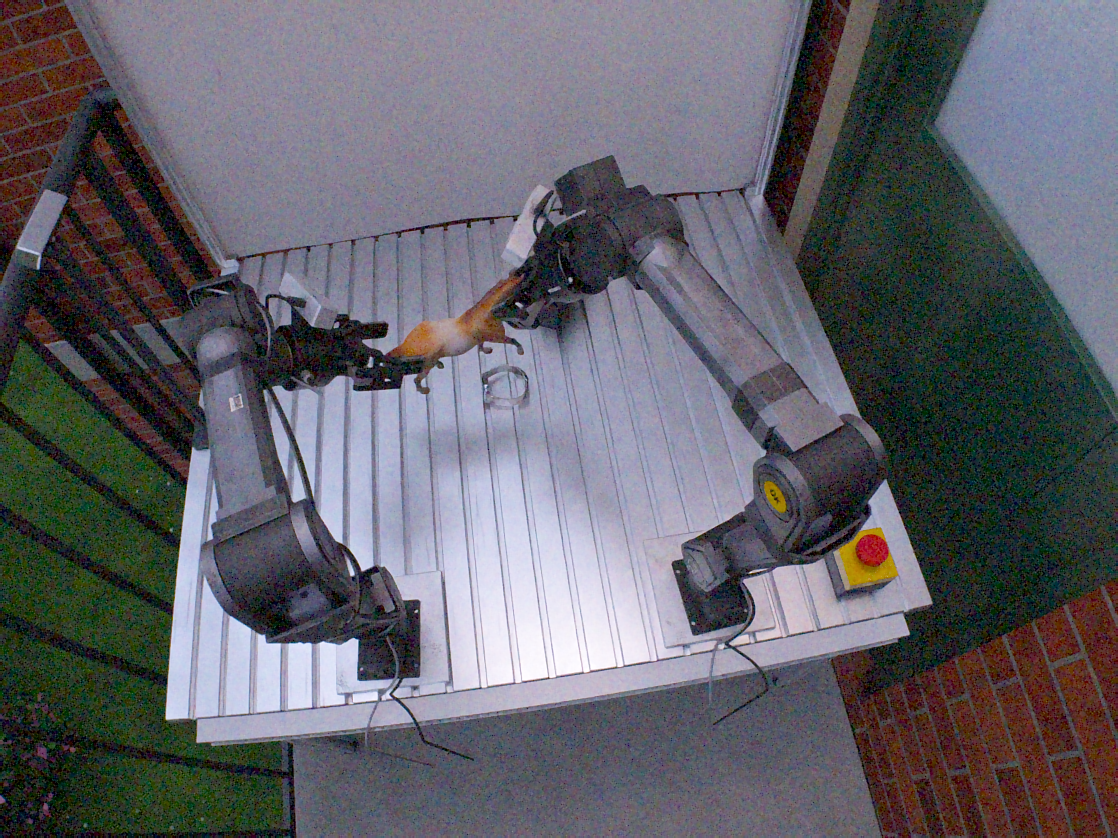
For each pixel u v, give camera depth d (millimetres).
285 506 478
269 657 850
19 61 1449
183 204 1068
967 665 962
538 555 925
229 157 1038
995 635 959
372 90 984
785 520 500
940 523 1152
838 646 836
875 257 1238
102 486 887
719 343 536
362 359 780
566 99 1052
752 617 801
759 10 952
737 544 658
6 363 701
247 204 1124
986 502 1010
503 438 1005
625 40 975
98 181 959
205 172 1051
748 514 556
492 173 1157
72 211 883
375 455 1012
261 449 517
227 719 812
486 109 1046
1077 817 719
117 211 1015
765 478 500
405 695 823
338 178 1109
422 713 814
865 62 1065
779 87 1056
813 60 1146
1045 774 783
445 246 1226
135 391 2583
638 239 592
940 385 1096
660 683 824
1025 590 899
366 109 1010
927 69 962
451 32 927
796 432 490
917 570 878
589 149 1146
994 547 1001
